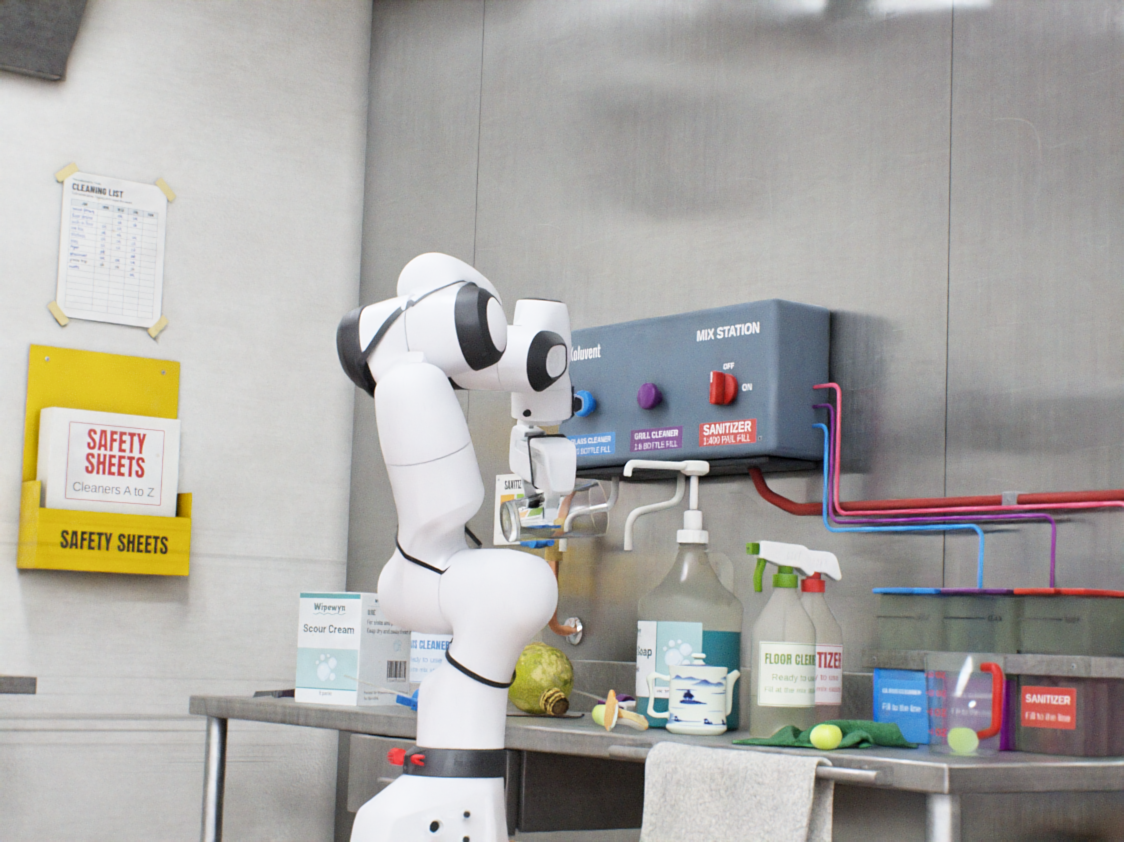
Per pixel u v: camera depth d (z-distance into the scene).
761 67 3.389
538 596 2.532
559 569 3.698
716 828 2.525
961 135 3.025
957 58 3.046
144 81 4.064
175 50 4.110
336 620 3.530
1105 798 2.715
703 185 3.478
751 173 3.385
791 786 2.420
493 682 2.556
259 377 4.180
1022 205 2.921
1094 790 2.473
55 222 3.933
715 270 3.434
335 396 4.286
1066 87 2.877
